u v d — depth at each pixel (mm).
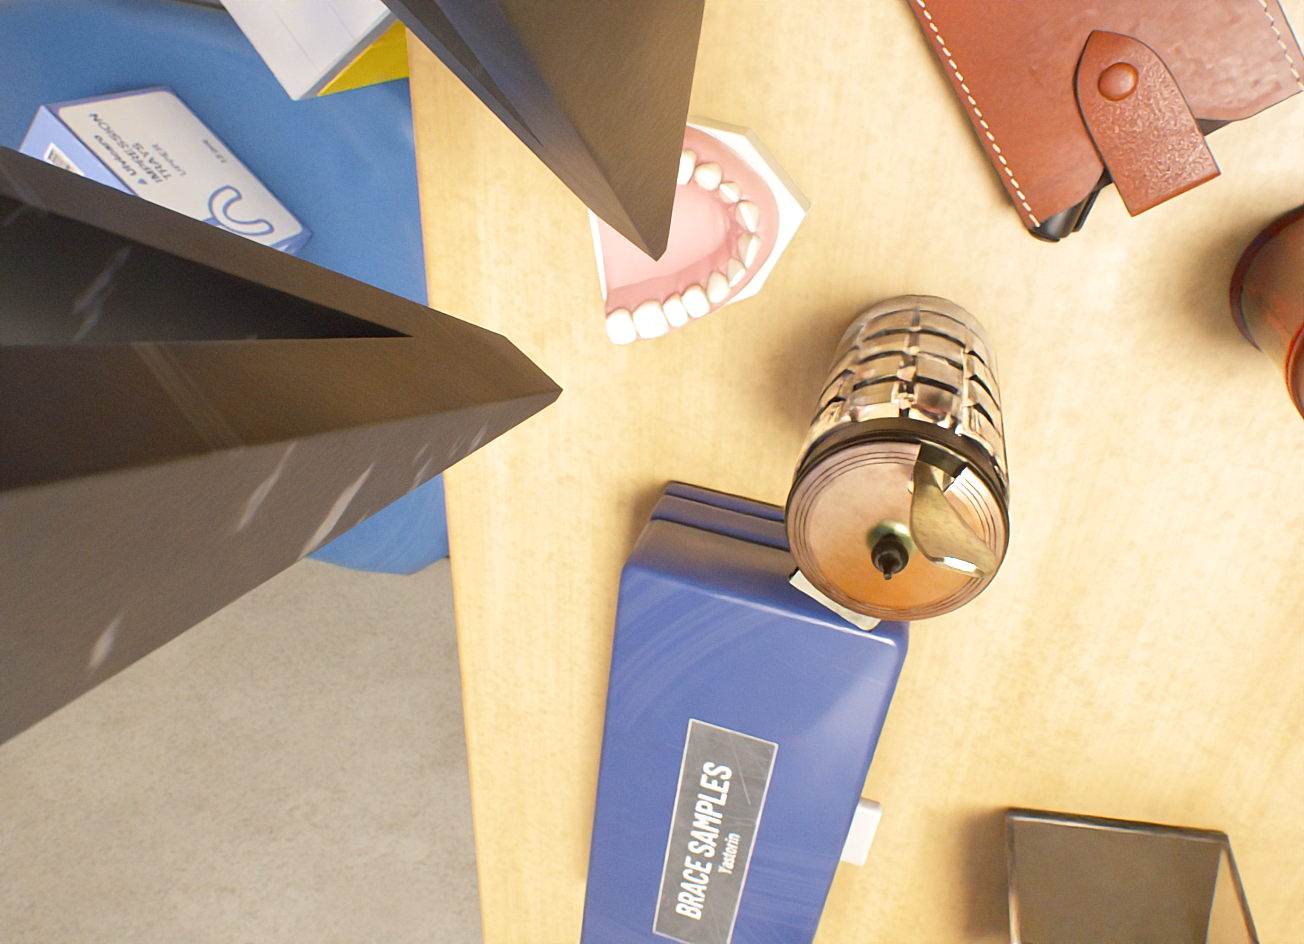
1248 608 295
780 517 319
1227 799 330
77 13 604
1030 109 231
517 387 84
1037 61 226
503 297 318
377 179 597
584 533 356
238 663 1080
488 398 77
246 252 73
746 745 305
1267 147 236
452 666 1090
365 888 833
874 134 260
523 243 306
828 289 285
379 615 1166
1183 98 213
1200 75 213
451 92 289
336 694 1043
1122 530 294
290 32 379
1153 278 257
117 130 553
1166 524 289
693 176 250
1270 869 339
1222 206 245
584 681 393
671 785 325
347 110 580
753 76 262
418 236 608
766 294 291
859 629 272
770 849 326
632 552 295
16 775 926
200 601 54
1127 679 319
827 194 272
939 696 345
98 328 64
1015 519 303
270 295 70
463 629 399
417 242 610
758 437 315
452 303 325
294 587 1208
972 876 383
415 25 69
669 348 309
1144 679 317
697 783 320
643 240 82
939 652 336
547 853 456
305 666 1080
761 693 293
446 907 820
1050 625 318
